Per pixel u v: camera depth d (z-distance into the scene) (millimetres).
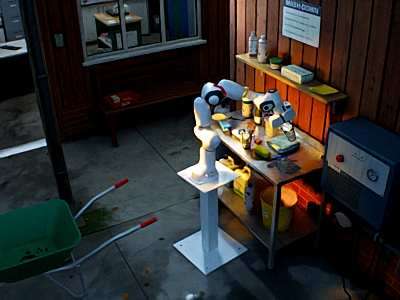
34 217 3261
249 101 3770
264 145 3413
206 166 3177
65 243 3095
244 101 3779
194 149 5108
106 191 3496
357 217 2827
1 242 3156
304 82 3117
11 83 6694
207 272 3399
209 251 3589
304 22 3107
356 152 2551
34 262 2794
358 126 2705
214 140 3008
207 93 2858
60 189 3925
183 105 5973
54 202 3317
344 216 2803
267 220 3460
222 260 3512
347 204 2746
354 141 2548
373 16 2534
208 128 3087
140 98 5314
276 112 3063
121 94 5293
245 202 3688
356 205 2666
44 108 3460
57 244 3201
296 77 3126
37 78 3299
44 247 3206
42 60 3280
